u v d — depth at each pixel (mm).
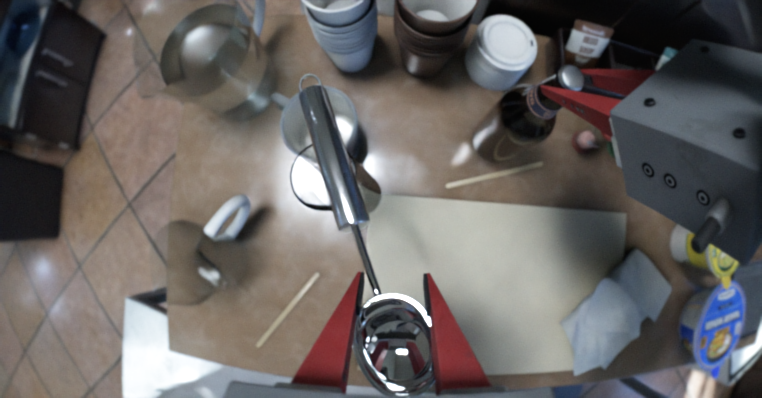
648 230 475
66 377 1311
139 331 652
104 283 1342
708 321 390
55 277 1347
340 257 480
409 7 392
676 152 129
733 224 109
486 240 474
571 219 474
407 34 366
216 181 490
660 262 471
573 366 455
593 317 460
